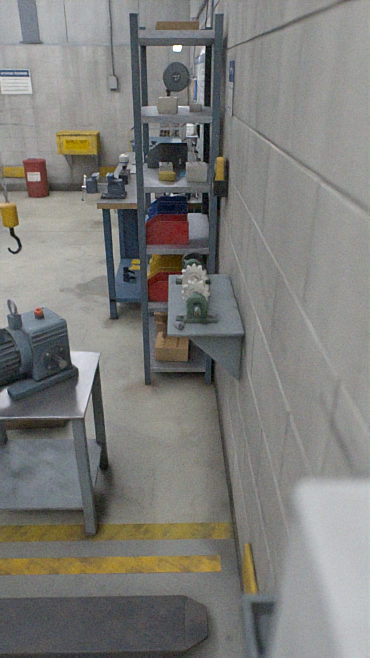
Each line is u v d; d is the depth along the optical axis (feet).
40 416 5.476
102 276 14.595
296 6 2.989
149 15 21.492
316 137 2.589
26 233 18.448
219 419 8.431
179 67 18.883
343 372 2.199
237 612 5.536
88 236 18.127
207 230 9.209
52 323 5.778
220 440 8.116
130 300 11.856
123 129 23.682
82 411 5.558
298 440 3.030
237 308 5.751
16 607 5.284
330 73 2.351
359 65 1.985
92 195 24.114
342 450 2.220
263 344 4.187
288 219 3.238
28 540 6.380
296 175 3.018
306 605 0.971
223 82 7.369
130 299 11.843
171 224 8.284
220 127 7.891
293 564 1.076
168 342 9.669
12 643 4.951
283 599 1.180
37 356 5.751
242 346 5.494
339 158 2.232
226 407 7.269
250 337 4.906
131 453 7.836
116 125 23.591
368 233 1.905
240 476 5.743
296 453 3.067
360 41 1.972
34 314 5.844
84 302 12.951
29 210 21.495
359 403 2.011
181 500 6.979
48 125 23.534
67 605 5.305
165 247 8.315
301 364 2.930
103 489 7.160
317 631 0.896
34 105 23.108
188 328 5.301
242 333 5.213
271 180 3.793
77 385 6.018
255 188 4.541
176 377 9.785
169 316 5.560
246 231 5.127
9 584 5.833
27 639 4.987
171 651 4.902
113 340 11.125
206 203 10.136
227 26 6.775
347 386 2.149
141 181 7.707
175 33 6.772
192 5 18.750
